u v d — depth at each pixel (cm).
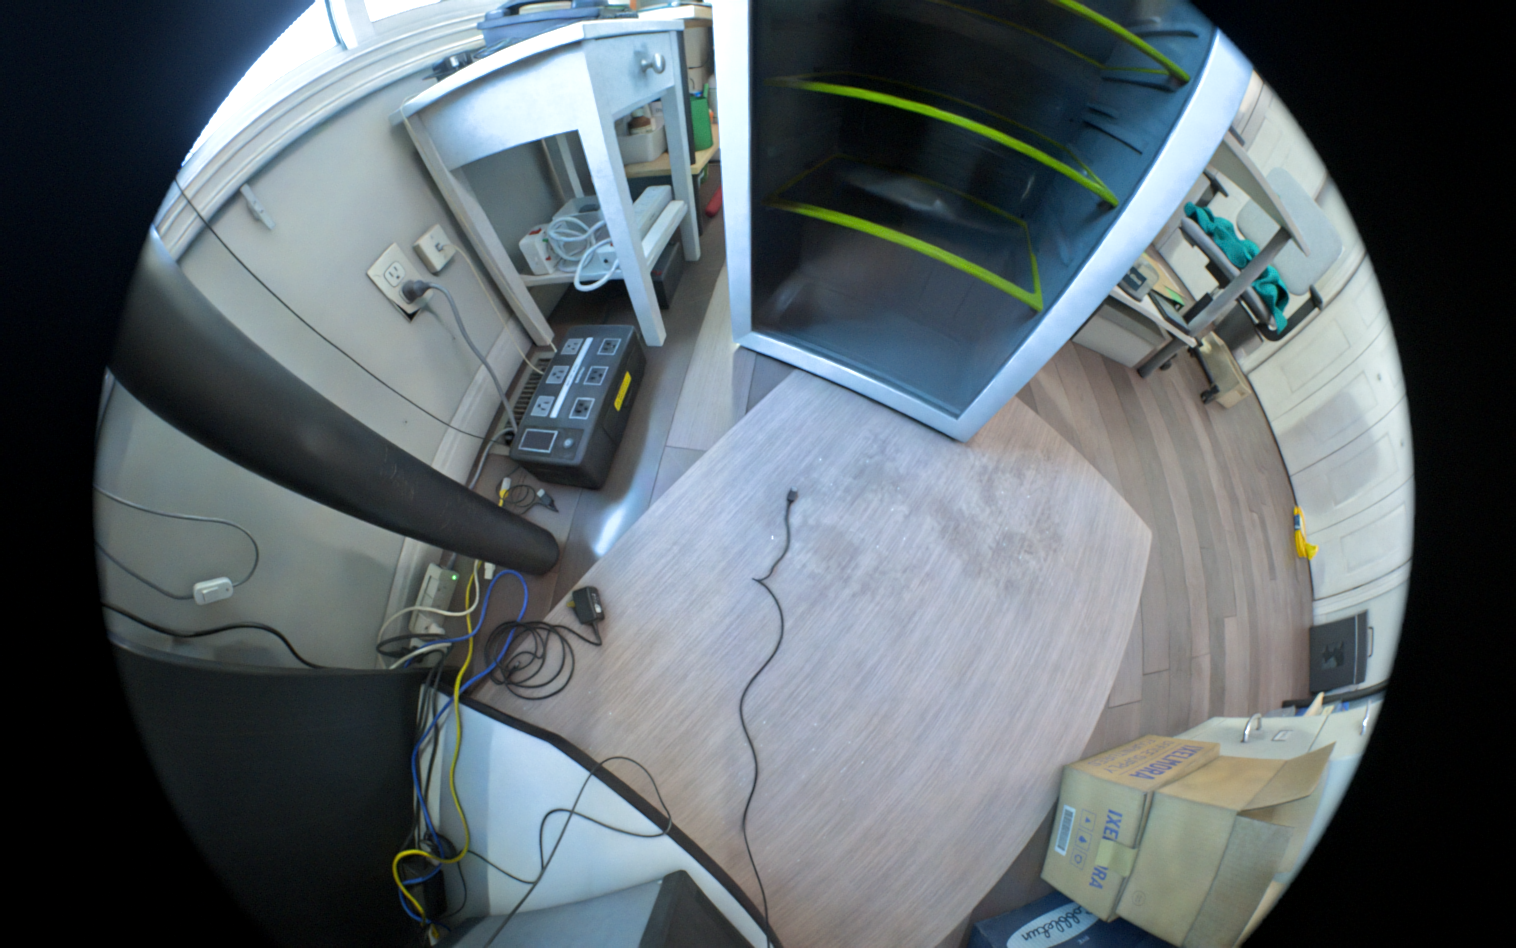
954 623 46.3
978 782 37.0
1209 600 43.6
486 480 54.9
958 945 24.5
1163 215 12.5
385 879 14.9
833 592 48.4
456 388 49.7
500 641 45.0
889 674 44.0
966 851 32.5
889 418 58.9
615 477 55.0
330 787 14.4
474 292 47.6
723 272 74.4
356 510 17.6
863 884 31.9
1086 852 23.0
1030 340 33.2
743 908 24.7
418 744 28.7
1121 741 36.0
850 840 35.0
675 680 43.9
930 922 27.6
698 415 59.2
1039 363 34.9
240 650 12.1
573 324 68.9
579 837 27.6
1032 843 31.4
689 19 28.2
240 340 5.9
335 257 20.1
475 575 47.8
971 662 44.0
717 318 68.1
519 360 64.3
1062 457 56.8
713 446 56.7
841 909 30.2
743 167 31.6
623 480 54.8
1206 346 70.6
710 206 82.2
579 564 49.8
